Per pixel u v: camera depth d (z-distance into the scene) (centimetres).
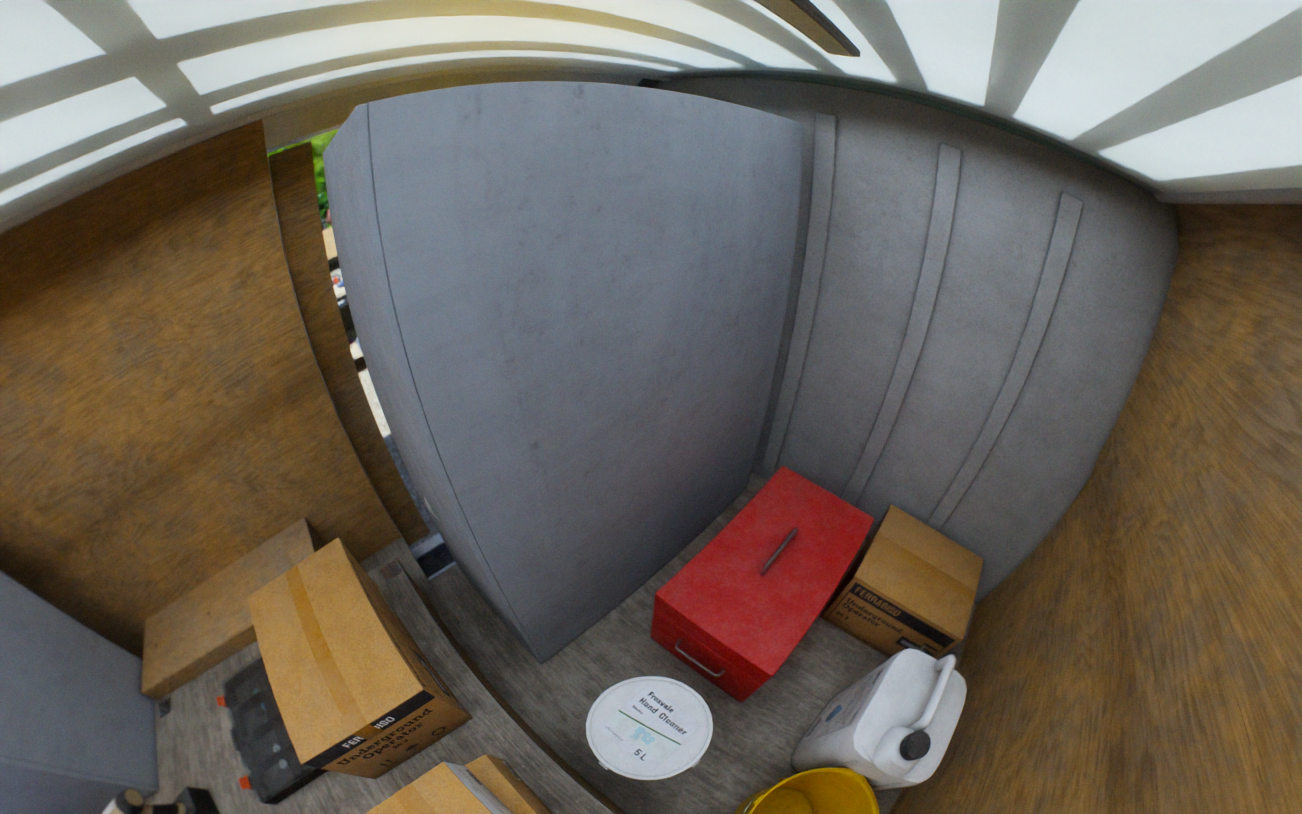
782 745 74.6
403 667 51.4
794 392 128.0
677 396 85.8
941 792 40.3
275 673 42.1
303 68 29.6
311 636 51.1
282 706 37.4
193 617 56.2
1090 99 16.2
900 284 87.7
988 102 38.2
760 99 87.8
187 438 56.8
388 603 81.9
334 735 37.0
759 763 71.2
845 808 46.7
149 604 49.0
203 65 14.8
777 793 62.4
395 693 47.0
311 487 96.7
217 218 44.8
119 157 17.2
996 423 77.5
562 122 40.3
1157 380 31.3
